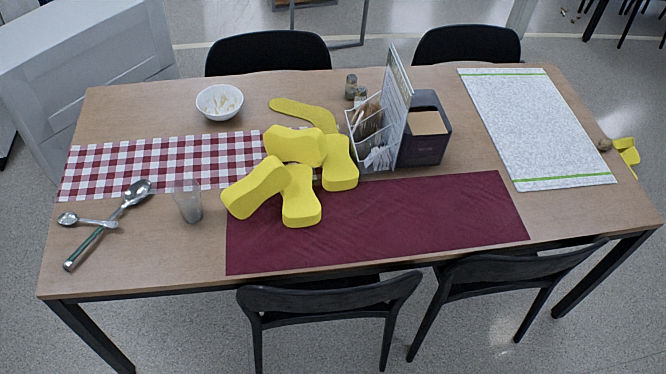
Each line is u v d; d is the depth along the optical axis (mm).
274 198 1271
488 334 1813
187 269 1119
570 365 1737
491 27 1815
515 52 1870
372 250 1184
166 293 1137
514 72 1710
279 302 1096
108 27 1791
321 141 1244
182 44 2935
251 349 1727
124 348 1689
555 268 1221
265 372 1675
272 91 1557
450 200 1302
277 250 1168
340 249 1181
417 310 1868
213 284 1116
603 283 1983
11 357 1618
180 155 1352
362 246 1190
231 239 1181
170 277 1102
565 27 3399
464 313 1868
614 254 1472
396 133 1285
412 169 1369
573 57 3134
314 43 1719
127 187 1266
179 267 1121
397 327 1817
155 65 2106
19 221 2013
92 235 1133
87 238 1127
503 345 1785
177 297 1841
